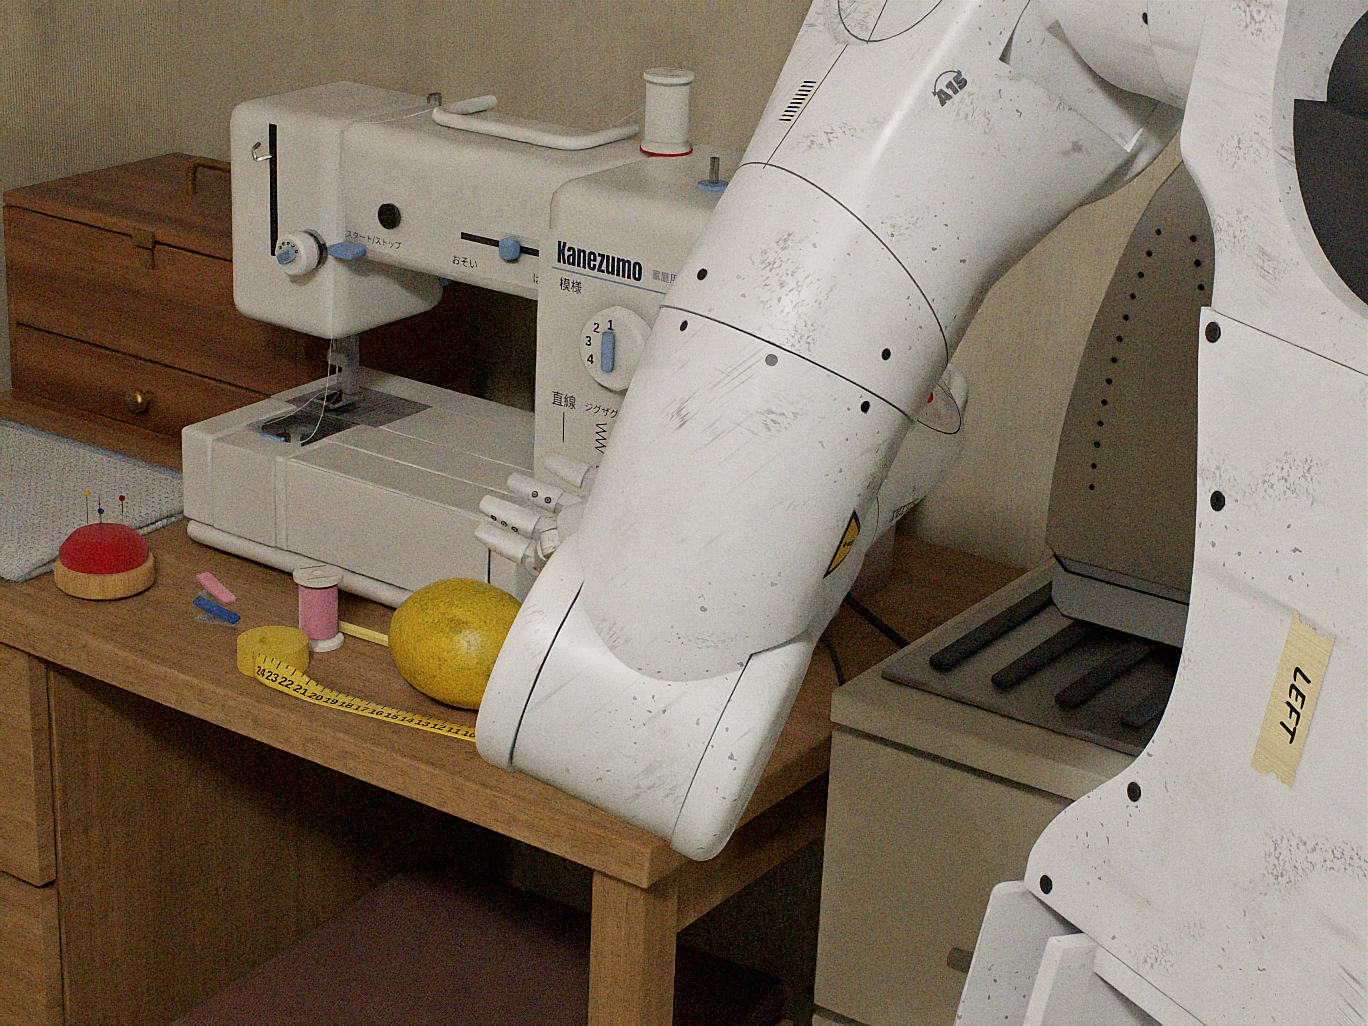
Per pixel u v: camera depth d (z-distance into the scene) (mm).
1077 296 1696
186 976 1823
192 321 1848
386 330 1860
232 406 1847
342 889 1949
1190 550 1377
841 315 835
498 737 876
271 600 1644
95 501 1761
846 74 856
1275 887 745
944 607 1680
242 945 1866
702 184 1473
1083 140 869
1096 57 838
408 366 1890
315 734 1482
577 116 1888
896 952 1400
